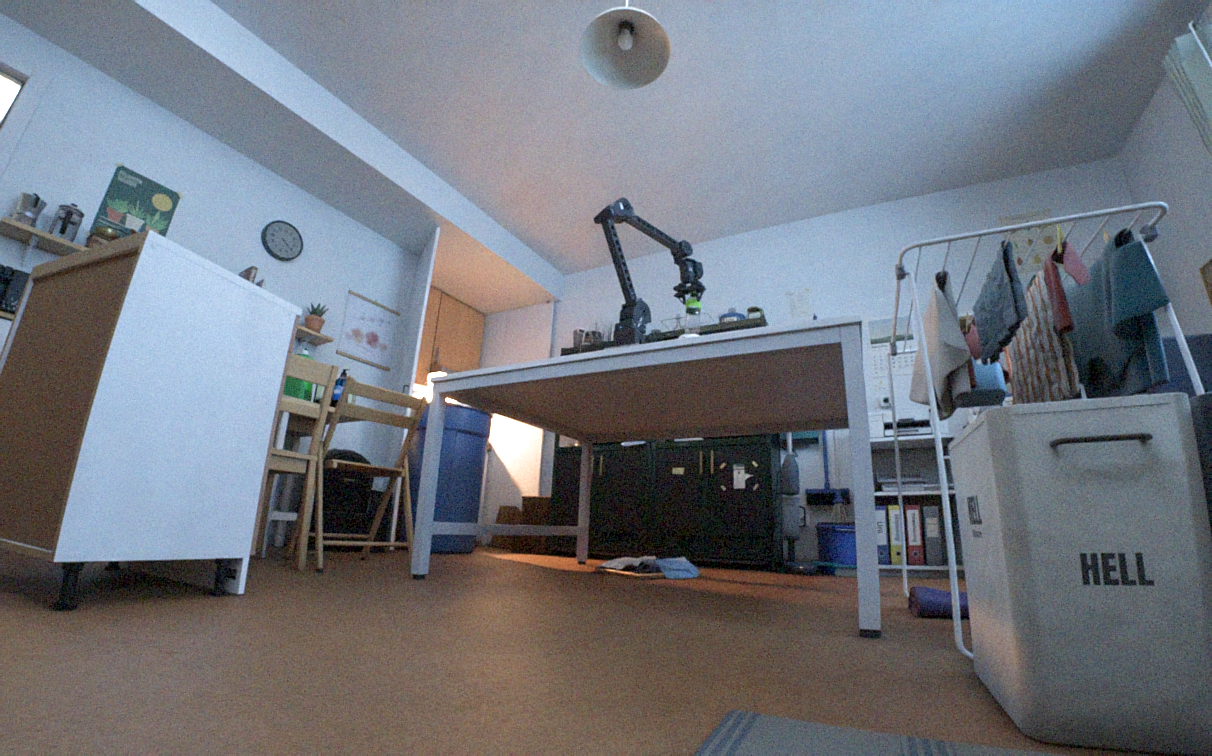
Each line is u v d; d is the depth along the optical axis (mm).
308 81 2339
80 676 528
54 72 1786
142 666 596
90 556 834
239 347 1185
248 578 1417
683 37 2128
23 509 860
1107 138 2402
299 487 2743
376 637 911
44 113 1761
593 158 2972
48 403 927
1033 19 1838
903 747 490
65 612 785
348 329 3126
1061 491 528
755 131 2678
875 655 901
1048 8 1781
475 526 2062
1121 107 2193
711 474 2983
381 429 3305
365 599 1290
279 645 785
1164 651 444
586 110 2594
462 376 1888
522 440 4166
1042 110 2293
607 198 3363
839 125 2576
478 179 3191
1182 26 1737
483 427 3303
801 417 2344
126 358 918
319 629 923
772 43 2123
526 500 3681
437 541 2971
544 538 3444
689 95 2461
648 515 3120
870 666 828
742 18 2013
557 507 3475
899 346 2939
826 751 490
